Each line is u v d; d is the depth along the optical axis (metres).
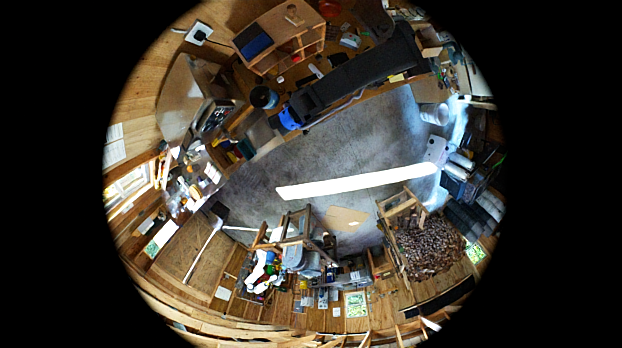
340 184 1.727
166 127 0.266
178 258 1.314
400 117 1.145
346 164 1.565
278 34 0.194
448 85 0.447
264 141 0.835
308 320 1.848
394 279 1.845
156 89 0.163
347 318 1.519
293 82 0.440
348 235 2.363
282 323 1.902
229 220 2.538
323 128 1.363
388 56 0.087
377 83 0.294
